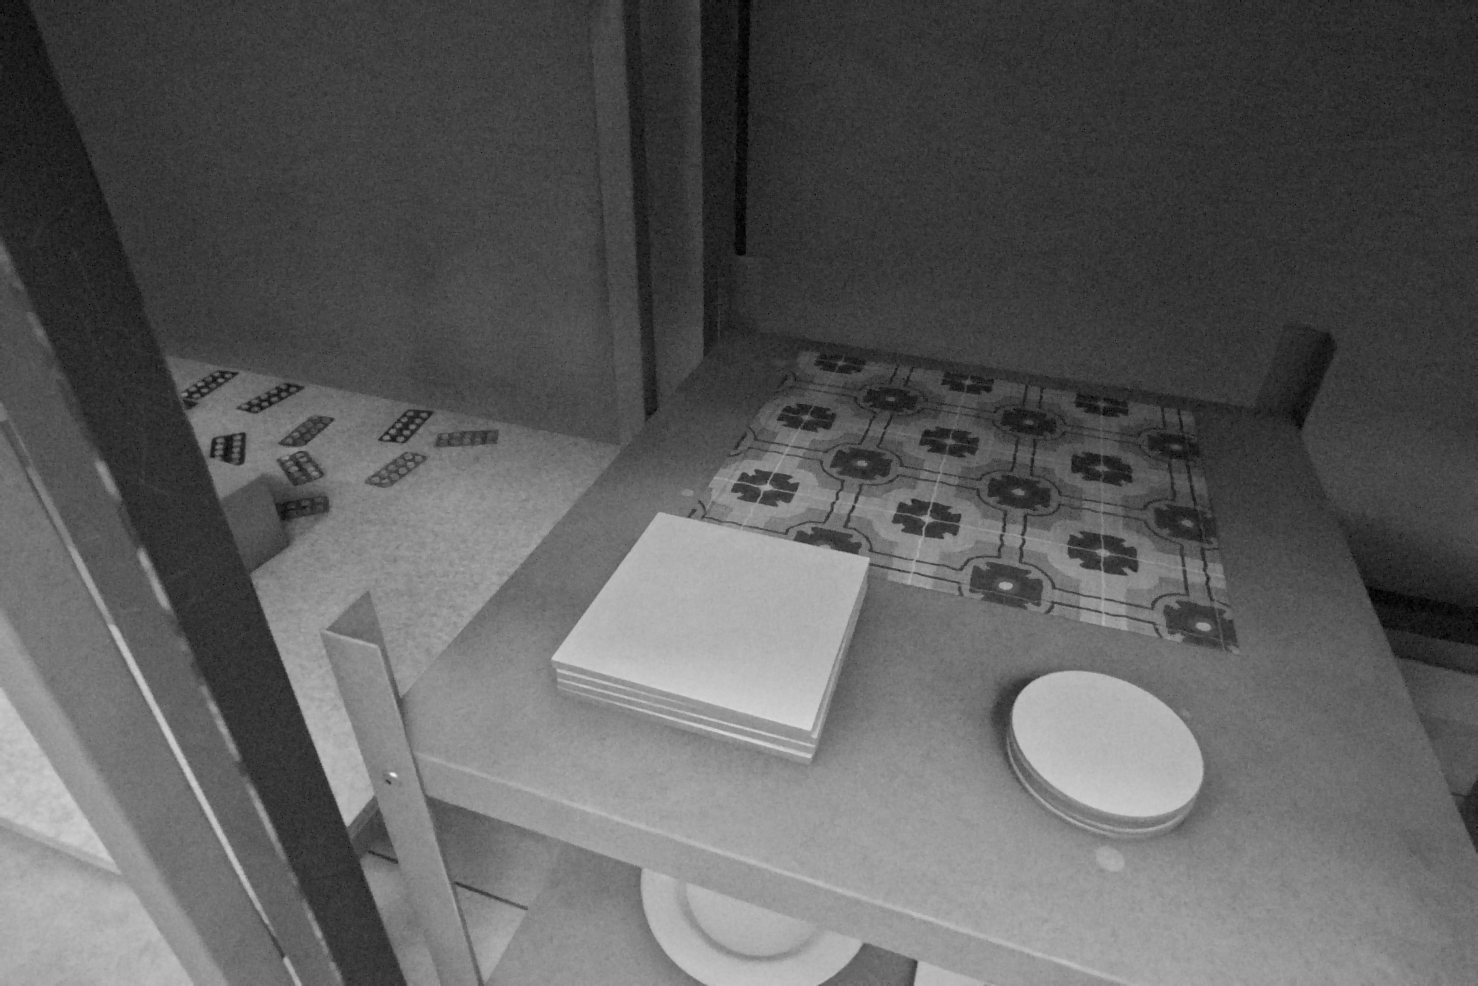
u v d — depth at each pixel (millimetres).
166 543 340
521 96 1008
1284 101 776
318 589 921
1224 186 825
